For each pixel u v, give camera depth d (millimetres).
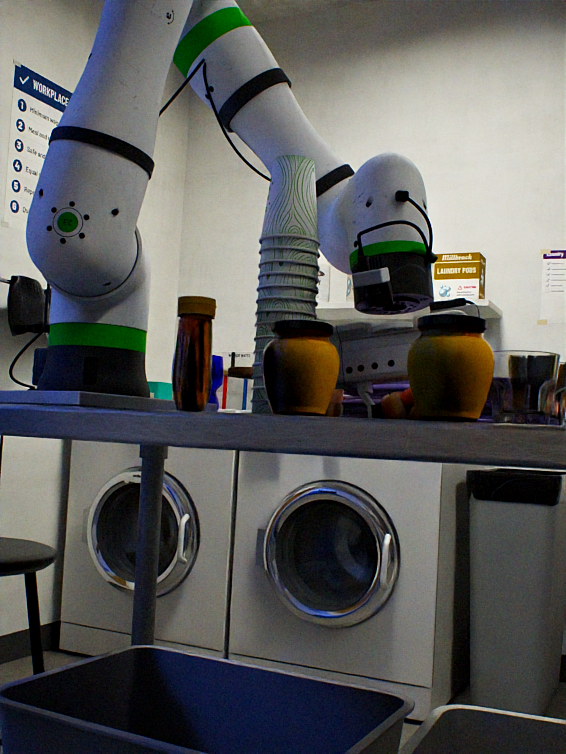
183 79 3817
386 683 2482
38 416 987
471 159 3275
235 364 3629
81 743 1046
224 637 2730
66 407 974
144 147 968
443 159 3324
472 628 2572
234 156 3742
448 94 3340
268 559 2629
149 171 984
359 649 2526
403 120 3412
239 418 873
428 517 2473
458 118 3313
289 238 1030
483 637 2547
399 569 2499
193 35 1142
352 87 3524
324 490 2571
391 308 1054
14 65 2831
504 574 2531
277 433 852
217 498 2781
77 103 950
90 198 928
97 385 1080
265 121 1150
